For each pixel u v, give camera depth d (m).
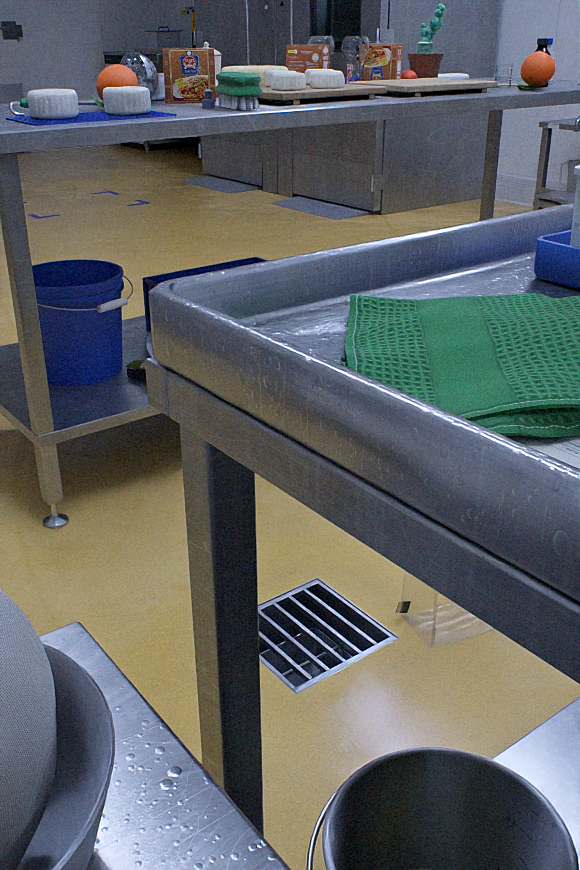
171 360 0.549
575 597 0.329
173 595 1.743
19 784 0.349
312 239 4.652
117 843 0.451
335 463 0.440
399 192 5.255
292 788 1.297
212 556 0.613
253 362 0.470
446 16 4.998
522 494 0.336
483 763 0.824
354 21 5.122
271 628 1.665
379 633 1.647
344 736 1.392
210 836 0.455
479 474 0.352
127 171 6.933
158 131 1.785
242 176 6.189
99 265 2.233
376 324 0.556
